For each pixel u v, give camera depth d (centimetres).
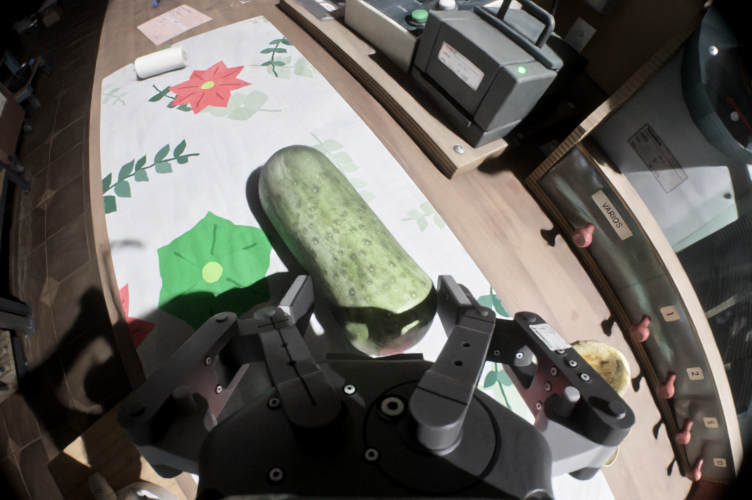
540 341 7.9
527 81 14.8
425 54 19.4
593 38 22.4
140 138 19.4
